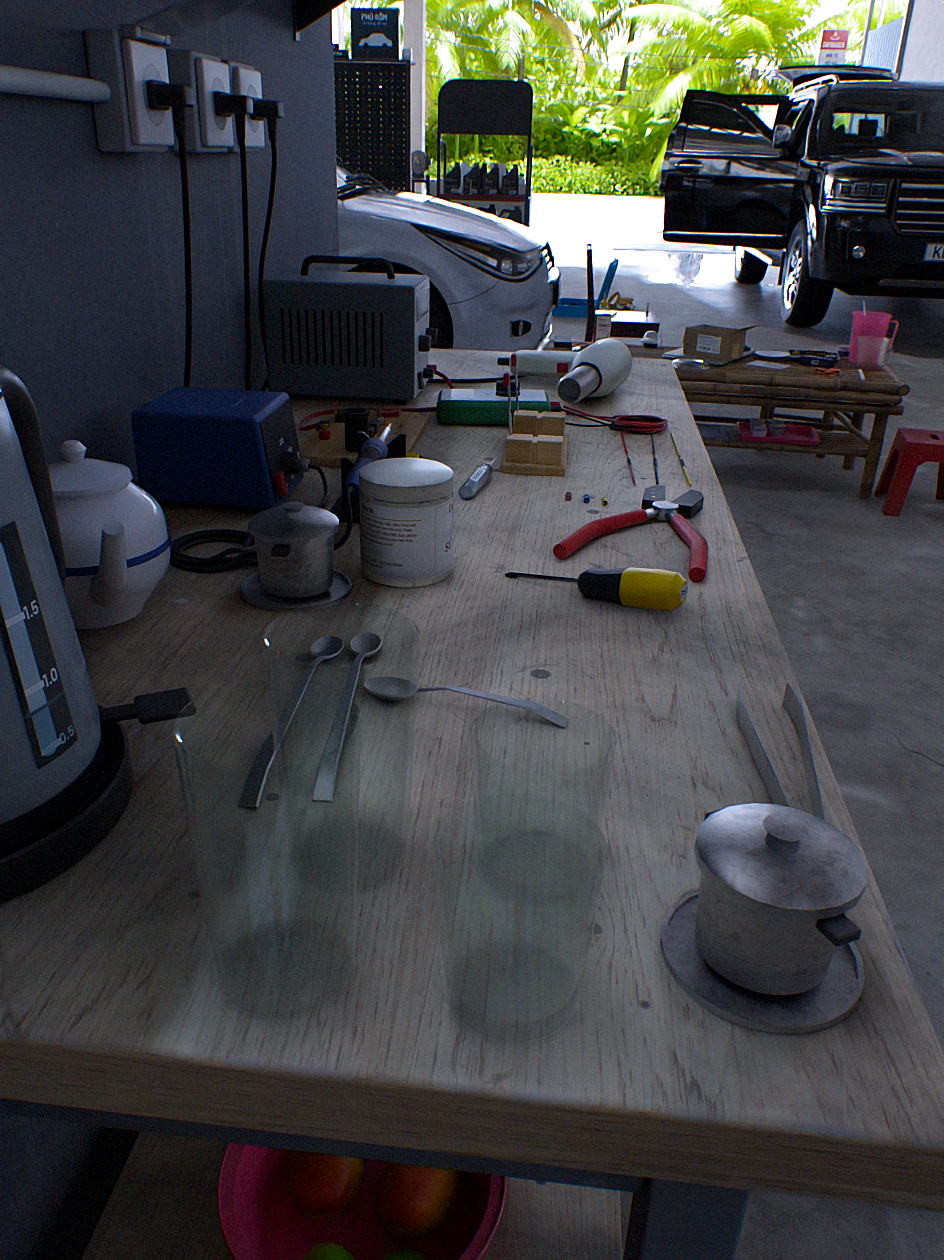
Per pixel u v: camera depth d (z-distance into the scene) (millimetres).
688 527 878
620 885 466
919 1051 383
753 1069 373
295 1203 910
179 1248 906
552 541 878
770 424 3950
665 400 1400
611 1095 361
